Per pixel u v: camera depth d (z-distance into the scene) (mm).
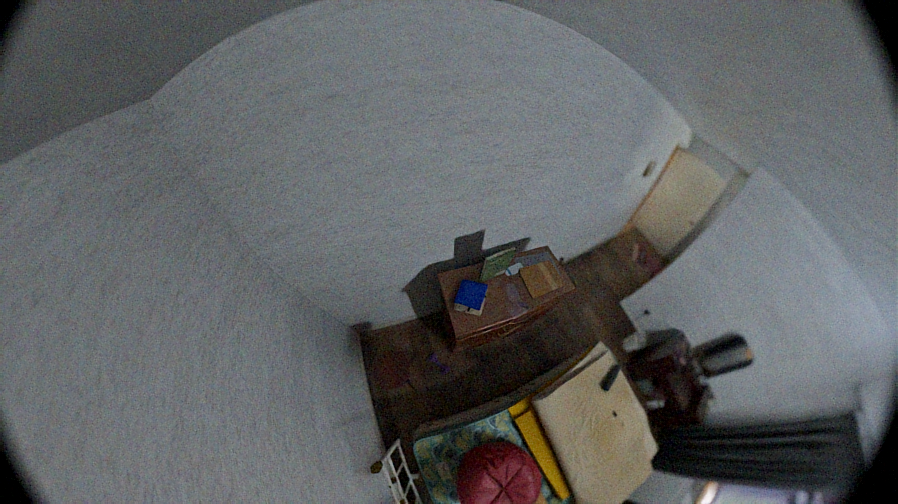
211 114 256
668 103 705
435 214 959
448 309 1019
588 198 1366
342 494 376
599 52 445
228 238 528
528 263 1200
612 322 1779
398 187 771
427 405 1410
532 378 1522
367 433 1023
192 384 167
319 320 1186
